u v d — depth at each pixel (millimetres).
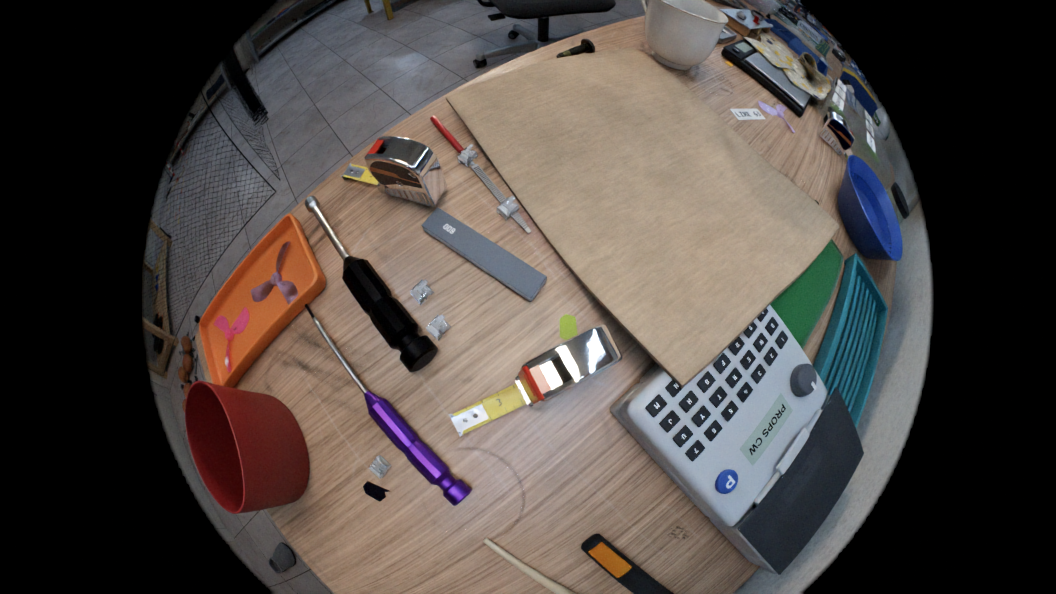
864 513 90
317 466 180
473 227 230
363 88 1373
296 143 1277
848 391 186
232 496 121
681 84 277
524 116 246
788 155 263
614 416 195
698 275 189
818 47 568
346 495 176
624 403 173
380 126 1275
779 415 155
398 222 232
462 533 172
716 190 234
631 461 187
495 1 933
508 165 237
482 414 190
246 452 118
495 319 212
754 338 168
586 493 181
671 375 160
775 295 164
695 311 175
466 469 185
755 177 238
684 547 167
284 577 674
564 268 222
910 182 221
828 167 265
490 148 240
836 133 251
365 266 204
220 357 195
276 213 1156
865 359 191
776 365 164
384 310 192
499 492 181
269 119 1369
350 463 183
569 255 216
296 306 201
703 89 284
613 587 160
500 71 282
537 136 243
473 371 203
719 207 225
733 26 345
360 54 1497
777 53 318
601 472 185
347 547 163
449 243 218
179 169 1401
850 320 202
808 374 153
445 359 204
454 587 159
